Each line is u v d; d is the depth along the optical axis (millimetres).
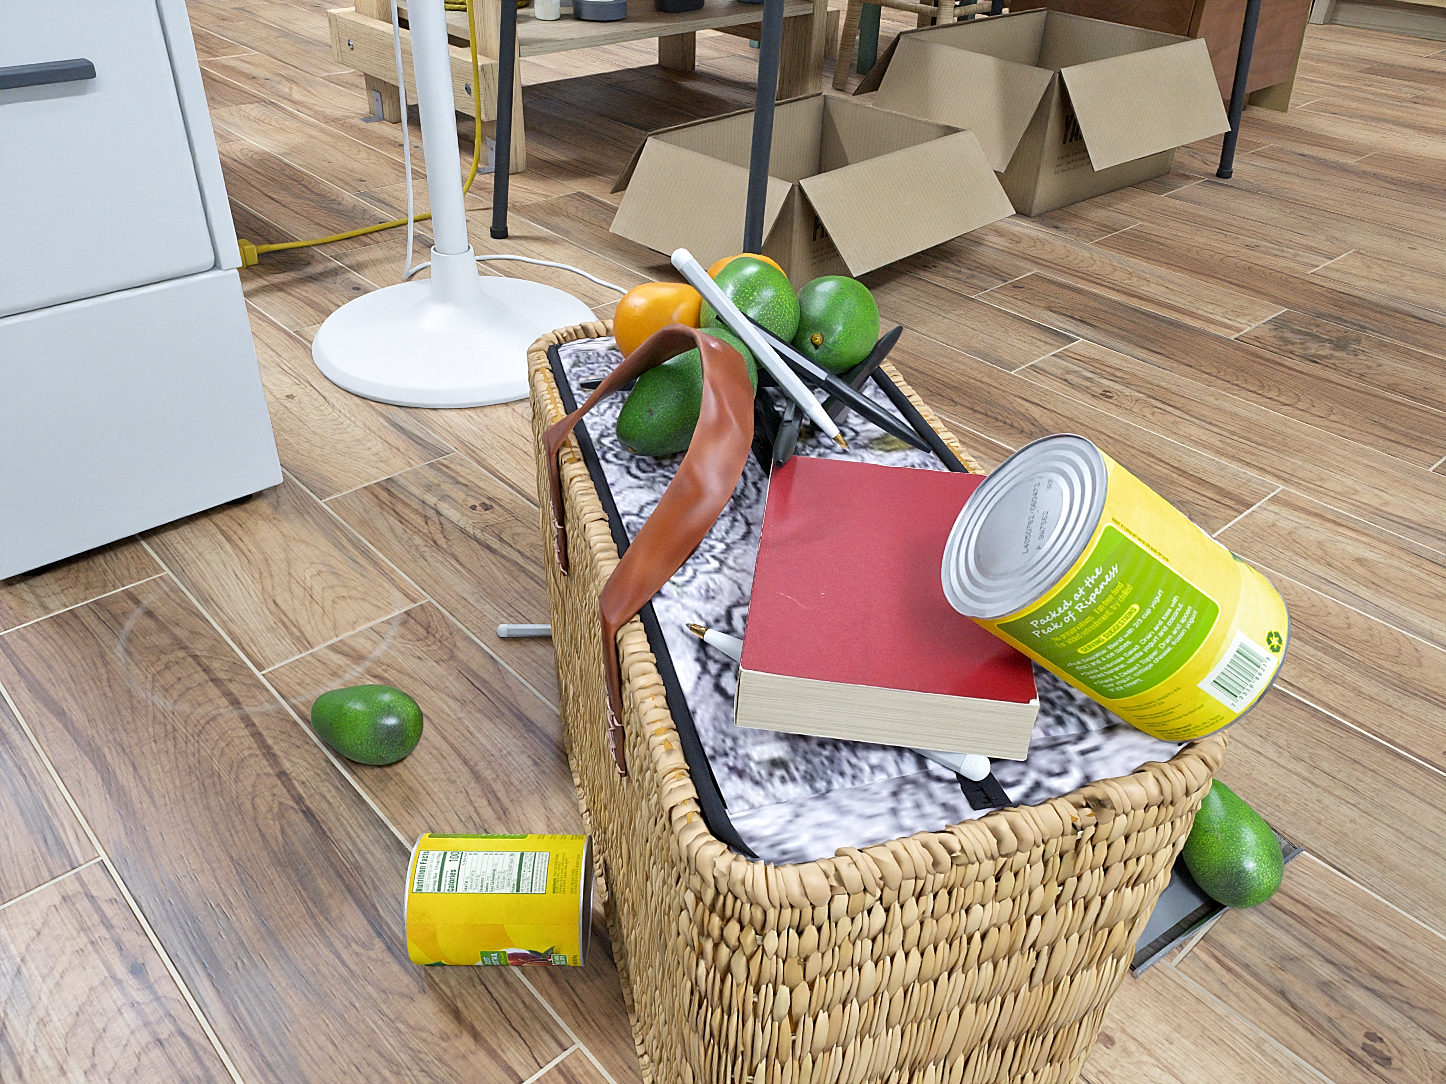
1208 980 719
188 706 892
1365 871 794
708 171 1552
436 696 909
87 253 914
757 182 1320
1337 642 999
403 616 990
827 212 1477
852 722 433
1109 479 393
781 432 579
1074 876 448
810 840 415
